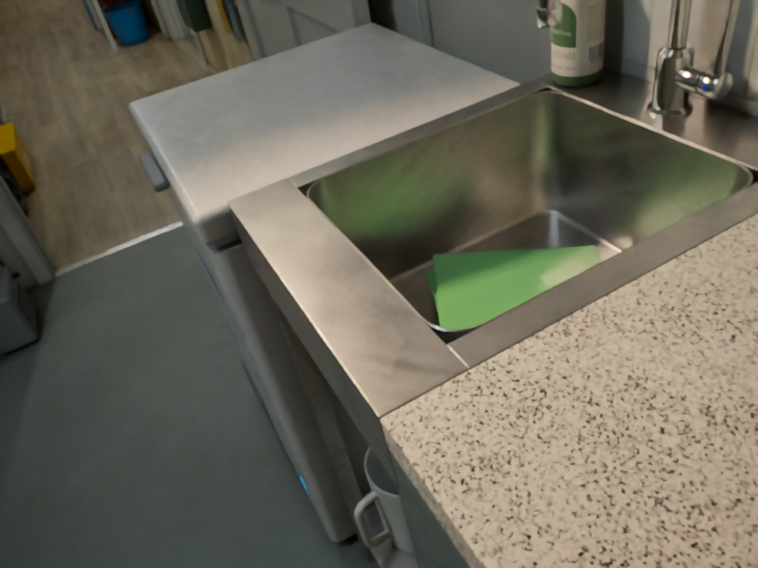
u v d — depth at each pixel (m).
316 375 0.974
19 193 2.896
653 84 0.860
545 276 0.842
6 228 2.202
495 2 1.103
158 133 1.061
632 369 0.482
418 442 0.461
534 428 0.455
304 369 0.956
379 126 0.940
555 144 0.935
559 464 0.428
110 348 1.993
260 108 1.074
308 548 1.352
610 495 0.405
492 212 0.967
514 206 0.983
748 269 0.547
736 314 0.508
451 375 0.507
